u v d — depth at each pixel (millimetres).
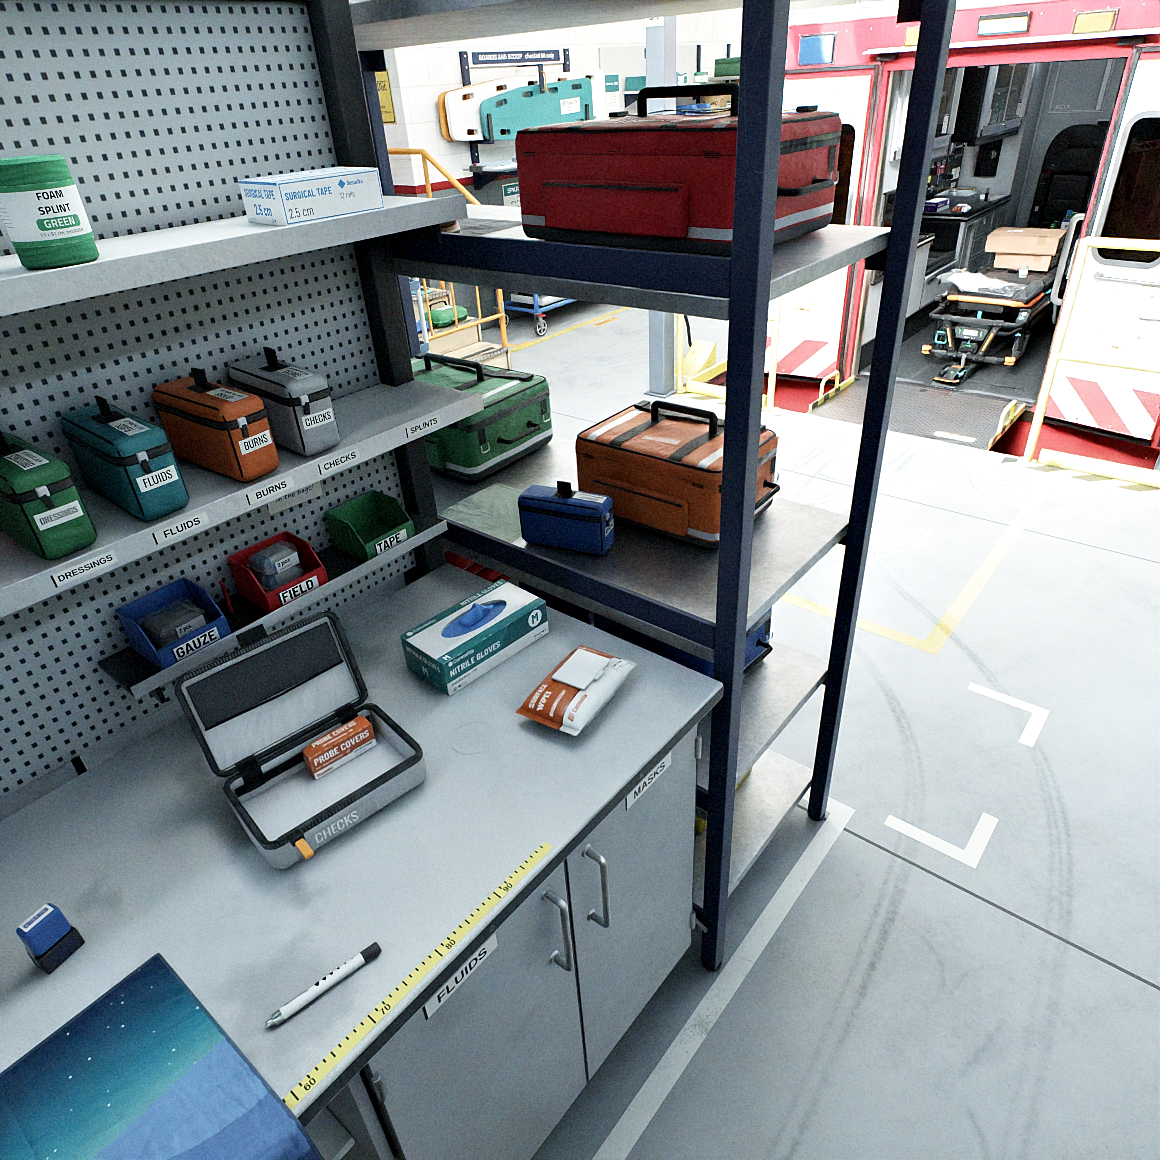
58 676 1208
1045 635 2820
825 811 2193
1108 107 6391
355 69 1235
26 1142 796
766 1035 1710
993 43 3893
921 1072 1630
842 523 1711
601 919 1275
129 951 971
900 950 1856
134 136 1069
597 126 1330
